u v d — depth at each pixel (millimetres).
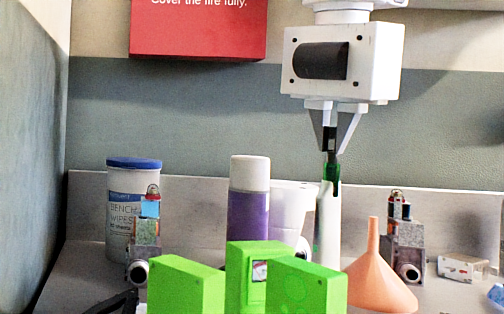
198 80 828
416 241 662
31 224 552
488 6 765
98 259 717
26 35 478
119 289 597
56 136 730
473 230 777
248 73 823
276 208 649
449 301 607
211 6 773
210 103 827
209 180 805
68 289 589
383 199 786
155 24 778
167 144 831
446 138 801
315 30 566
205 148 826
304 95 601
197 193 806
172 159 830
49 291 580
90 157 839
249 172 624
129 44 781
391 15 809
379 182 807
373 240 603
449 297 621
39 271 625
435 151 802
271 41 821
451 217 779
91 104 840
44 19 578
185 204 807
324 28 557
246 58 774
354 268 605
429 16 805
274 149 819
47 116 634
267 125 820
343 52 528
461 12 802
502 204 738
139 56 808
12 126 435
